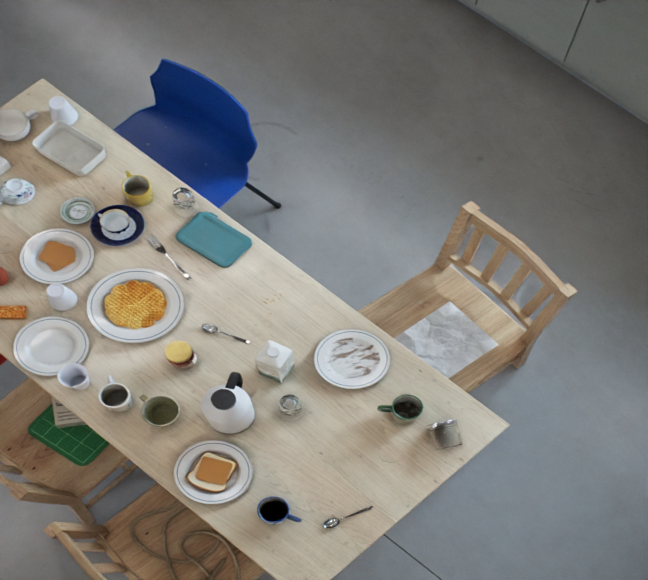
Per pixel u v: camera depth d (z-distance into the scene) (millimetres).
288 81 4631
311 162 4510
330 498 3341
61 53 4683
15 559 4011
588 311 4296
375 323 3814
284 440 3399
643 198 4447
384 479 3358
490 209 4437
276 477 3362
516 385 4203
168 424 3353
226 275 3574
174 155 4034
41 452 3679
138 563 3561
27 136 3740
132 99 4610
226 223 3632
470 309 3827
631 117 4564
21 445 3687
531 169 4492
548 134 4542
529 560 3995
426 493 3343
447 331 3802
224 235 3603
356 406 3431
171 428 3414
